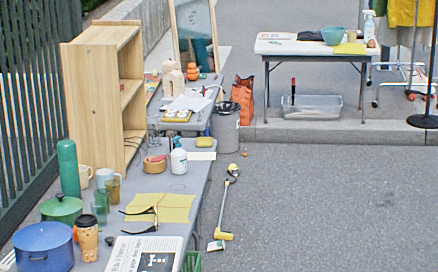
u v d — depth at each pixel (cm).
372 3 584.7
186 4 562.7
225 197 464.1
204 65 575.7
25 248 236.9
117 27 338.6
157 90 440.5
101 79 302.2
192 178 317.7
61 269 242.2
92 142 313.4
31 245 237.7
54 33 495.4
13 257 353.2
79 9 530.8
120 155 314.2
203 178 317.5
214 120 530.3
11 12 421.3
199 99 420.5
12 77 423.8
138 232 270.1
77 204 272.8
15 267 249.4
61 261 241.4
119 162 315.5
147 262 249.1
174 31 560.7
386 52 693.1
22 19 434.1
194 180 315.6
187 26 565.5
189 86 447.2
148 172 322.9
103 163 316.5
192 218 281.7
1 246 410.5
